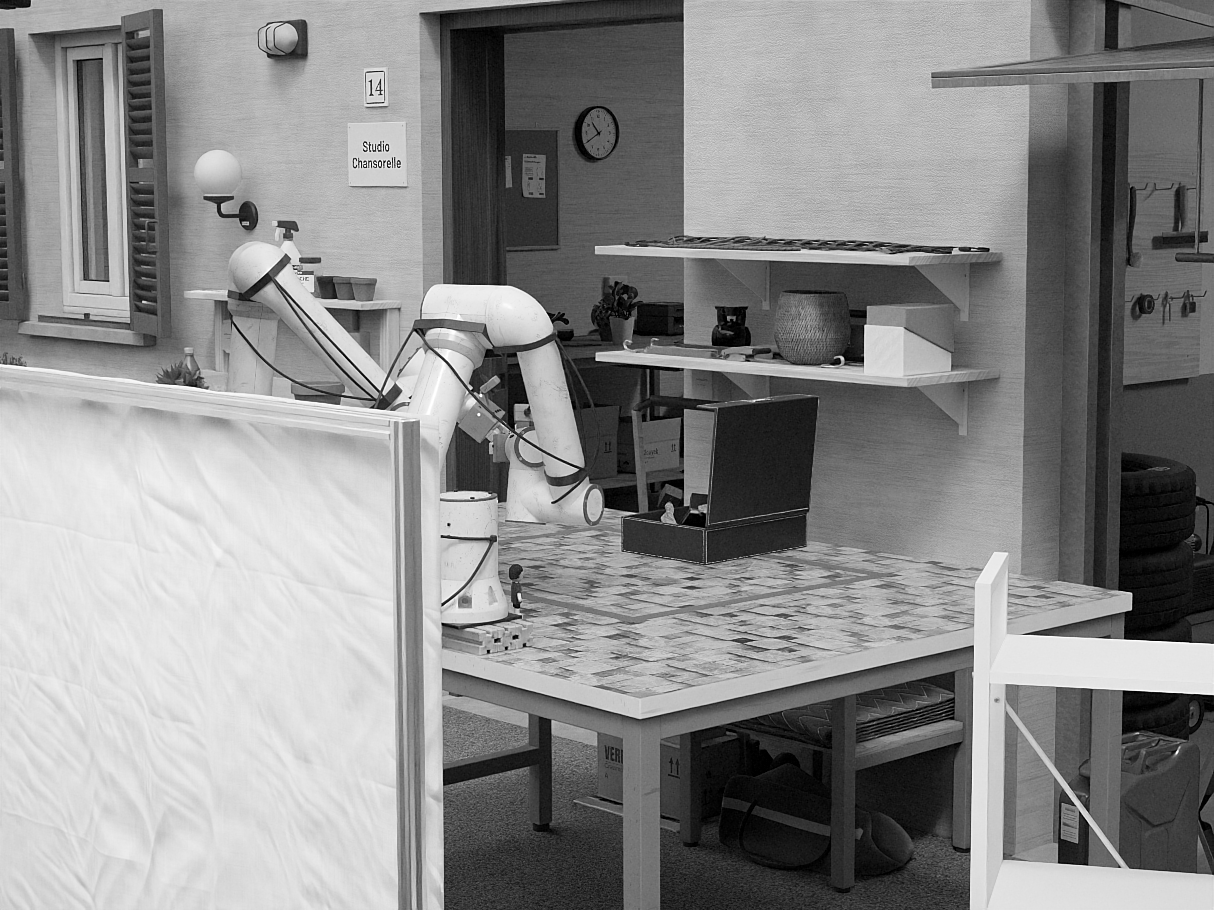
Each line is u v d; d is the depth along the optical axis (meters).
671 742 5.872
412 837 2.067
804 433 4.890
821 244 5.654
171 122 8.037
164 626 2.402
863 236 5.745
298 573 2.221
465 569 3.918
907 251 5.412
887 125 5.656
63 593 2.582
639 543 4.875
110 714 2.509
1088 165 5.409
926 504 5.670
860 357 5.665
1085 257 5.438
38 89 8.772
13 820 2.702
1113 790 4.444
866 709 5.415
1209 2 7.236
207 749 2.379
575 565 4.749
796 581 4.552
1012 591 4.433
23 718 2.666
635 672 3.735
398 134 7.085
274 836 2.304
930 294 5.603
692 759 5.604
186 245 8.035
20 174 8.857
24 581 2.634
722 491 4.738
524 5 6.683
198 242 7.977
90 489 2.495
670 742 5.876
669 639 3.996
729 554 4.791
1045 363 5.469
